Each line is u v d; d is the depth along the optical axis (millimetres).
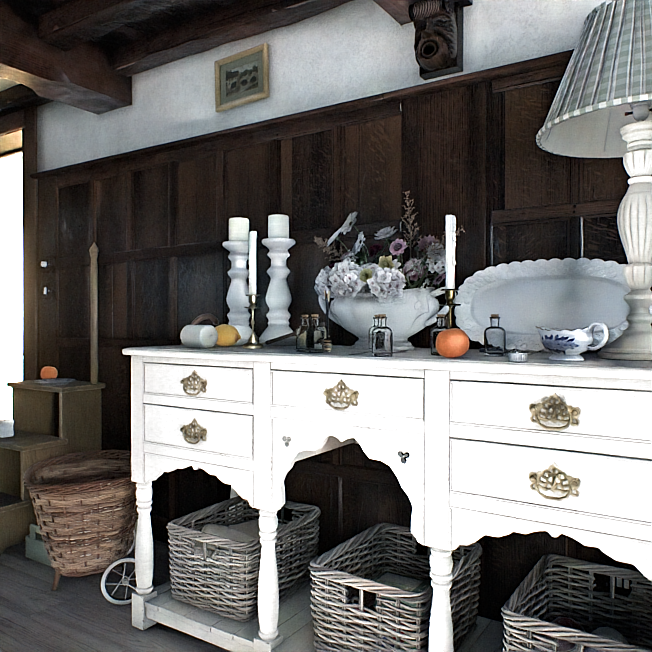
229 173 2418
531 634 1298
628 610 1549
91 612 1997
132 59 2589
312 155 2198
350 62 2130
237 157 2395
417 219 1963
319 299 1928
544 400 1218
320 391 1514
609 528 1154
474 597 1680
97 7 2182
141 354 1846
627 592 1601
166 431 1818
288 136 2252
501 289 1715
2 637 1839
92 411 2759
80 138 2972
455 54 1861
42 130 3146
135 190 2726
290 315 2072
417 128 1961
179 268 2575
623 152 1556
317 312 2189
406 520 1990
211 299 2477
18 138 3351
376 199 2058
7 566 2370
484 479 1286
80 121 2971
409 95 1950
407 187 1980
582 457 1180
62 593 2136
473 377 1298
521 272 1678
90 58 2579
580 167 1694
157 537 2645
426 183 1949
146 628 1889
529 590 1518
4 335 5049
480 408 1290
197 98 2537
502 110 1820
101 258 2842
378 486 2058
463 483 1312
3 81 3022
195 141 2453
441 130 1920
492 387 1276
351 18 2127
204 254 2488
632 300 1344
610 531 1153
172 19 2400
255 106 2367
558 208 1724
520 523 1247
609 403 1153
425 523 1360
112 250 2820
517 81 1784
